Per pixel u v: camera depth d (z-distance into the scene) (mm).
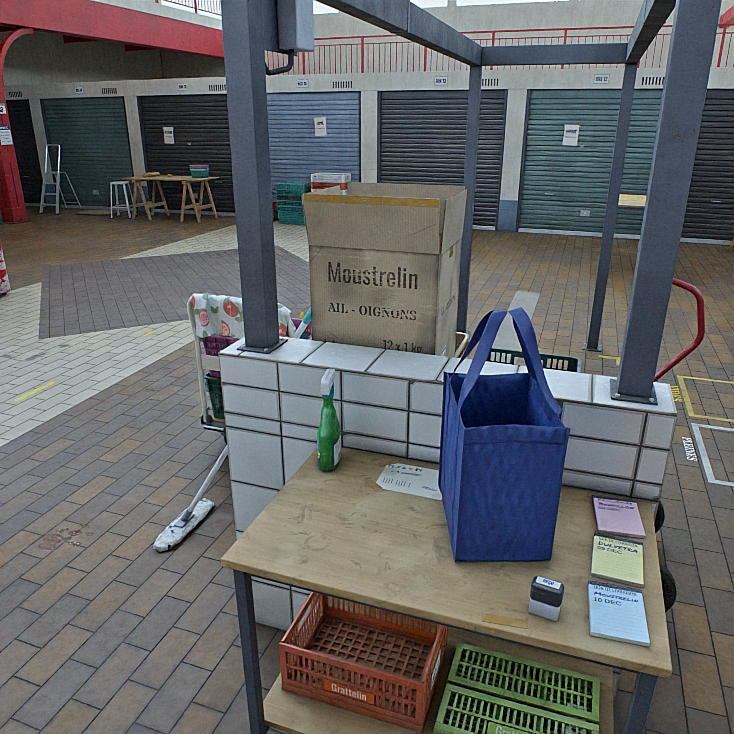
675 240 1391
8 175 10765
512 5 15439
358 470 1708
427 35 3062
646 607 1222
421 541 1420
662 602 1234
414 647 1826
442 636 1728
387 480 1660
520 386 1509
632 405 1513
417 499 1577
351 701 1620
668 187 1358
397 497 1586
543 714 1584
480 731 1577
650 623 1182
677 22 1245
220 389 3275
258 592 2176
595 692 1644
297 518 1502
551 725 1591
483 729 1547
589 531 1451
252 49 1571
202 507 2863
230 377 1879
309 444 1869
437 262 1771
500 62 4414
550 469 1267
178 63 18974
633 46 3220
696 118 1294
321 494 1598
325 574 1316
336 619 1929
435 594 1260
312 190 10401
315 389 1790
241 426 1932
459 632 1889
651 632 1161
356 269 1863
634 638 1136
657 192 1369
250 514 2054
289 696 1676
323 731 1578
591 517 1503
